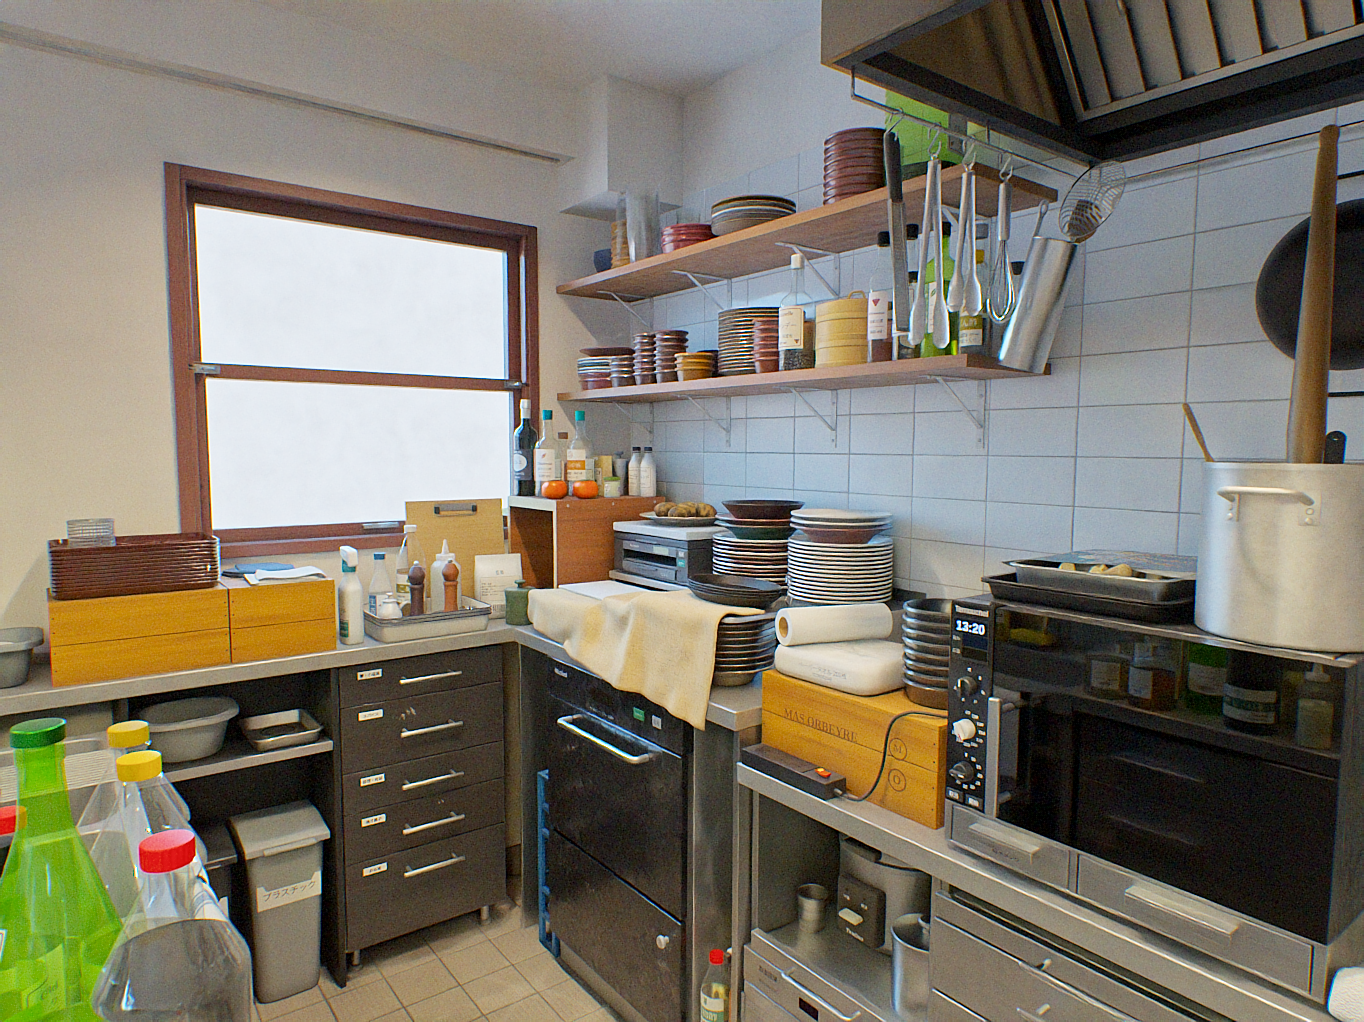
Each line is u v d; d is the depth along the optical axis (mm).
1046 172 1740
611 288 2686
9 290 1948
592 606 2145
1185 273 1541
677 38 2278
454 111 2415
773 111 2356
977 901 1312
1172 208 1553
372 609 2355
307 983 2226
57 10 1869
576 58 2398
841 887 1680
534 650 2475
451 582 2371
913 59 1307
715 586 1823
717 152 2552
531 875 2523
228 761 2037
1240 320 1475
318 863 2212
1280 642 978
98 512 2079
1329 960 938
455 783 2395
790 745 1644
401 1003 2184
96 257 2040
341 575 2436
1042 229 1752
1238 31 1321
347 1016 2131
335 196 2342
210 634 1995
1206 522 1061
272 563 2278
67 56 1978
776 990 1654
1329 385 1379
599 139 2546
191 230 2205
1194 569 1232
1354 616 950
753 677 1884
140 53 1965
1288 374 1423
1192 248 1530
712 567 2319
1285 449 1432
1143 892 1078
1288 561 968
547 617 2285
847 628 1685
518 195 2677
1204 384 1525
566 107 2623
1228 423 1498
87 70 2004
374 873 2274
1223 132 1460
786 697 1647
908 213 1812
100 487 2078
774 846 1735
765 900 1731
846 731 1527
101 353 2060
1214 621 1043
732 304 2529
